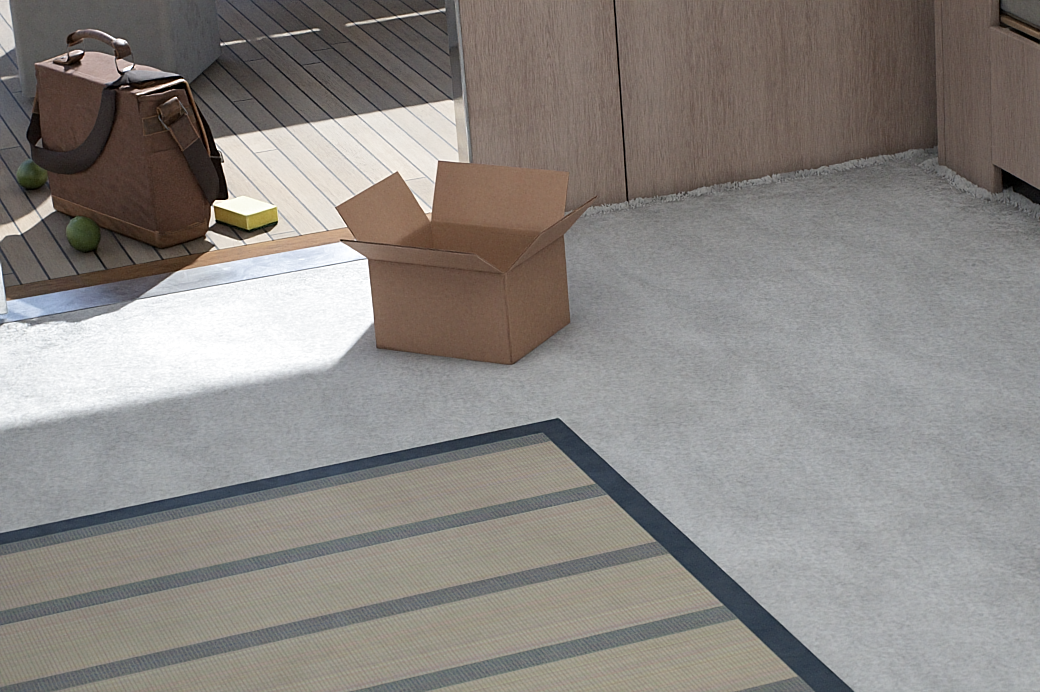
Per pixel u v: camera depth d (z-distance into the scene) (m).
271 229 5.626
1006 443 4.409
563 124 5.517
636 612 3.957
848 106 5.699
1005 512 4.180
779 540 4.148
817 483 4.323
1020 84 5.297
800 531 4.171
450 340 4.903
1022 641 3.806
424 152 6.023
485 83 5.440
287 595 4.087
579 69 5.491
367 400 4.763
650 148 5.591
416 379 4.834
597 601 3.997
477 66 5.424
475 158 5.482
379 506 4.350
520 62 5.449
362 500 4.375
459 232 5.070
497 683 3.794
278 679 3.850
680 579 4.042
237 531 4.303
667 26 5.521
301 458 4.557
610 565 4.101
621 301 5.109
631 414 4.625
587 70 5.497
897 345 4.817
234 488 4.453
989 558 4.043
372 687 3.809
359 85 6.535
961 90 5.530
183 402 4.815
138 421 4.751
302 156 6.060
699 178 5.645
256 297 5.269
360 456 4.547
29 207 5.871
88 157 5.636
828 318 4.957
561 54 5.470
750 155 5.665
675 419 4.592
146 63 6.502
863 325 4.914
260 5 7.289
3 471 4.597
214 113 6.410
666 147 5.602
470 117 5.452
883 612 3.913
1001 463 4.341
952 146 5.613
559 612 3.974
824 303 5.026
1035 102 5.255
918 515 4.192
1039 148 5.273
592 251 5.368
